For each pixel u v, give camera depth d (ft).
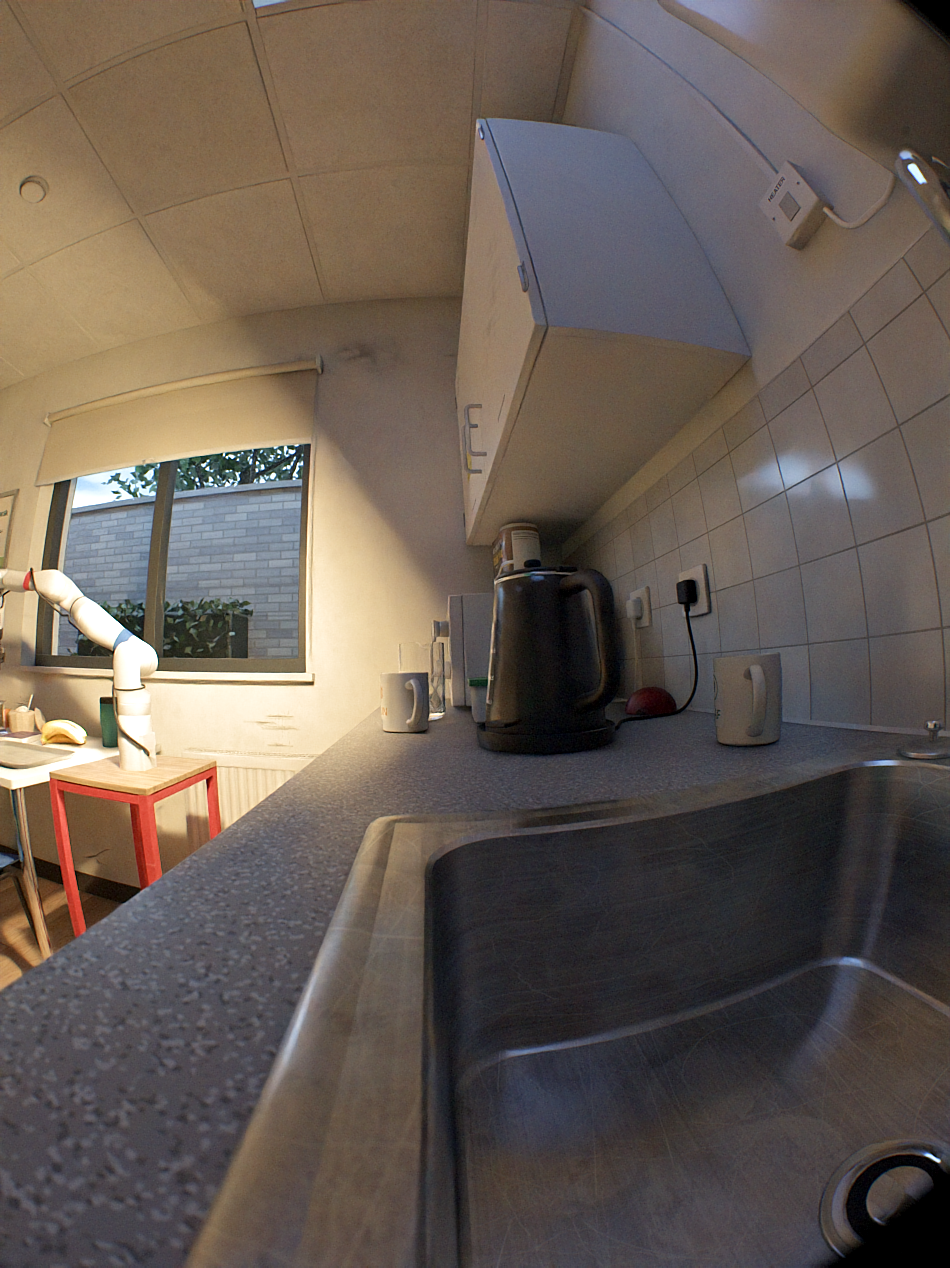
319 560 5.138
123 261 4.181
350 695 4.908
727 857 0.752
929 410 0.685
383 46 2.009
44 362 5.674
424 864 0.669
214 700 4.963
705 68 0.906
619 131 1.937
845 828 0.723
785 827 0.751
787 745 1.123
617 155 1.798
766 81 0.656
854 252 0.772
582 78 2.032
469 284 3.258
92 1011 0.248
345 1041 0.268
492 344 2.550
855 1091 0.221
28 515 5.486
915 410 0.741
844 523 1.155
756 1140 0.247
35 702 5.061
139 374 5.713
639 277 1.617
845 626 1.175
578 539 4.430
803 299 1.119
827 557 1.262
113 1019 0.247
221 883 0.579
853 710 1.109
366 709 4.879
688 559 2.347
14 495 5.519
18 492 5.542
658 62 1.139
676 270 1.624
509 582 1.809
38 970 0.276
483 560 5.053
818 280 1.001
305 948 0.428
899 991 0.378
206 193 3.507
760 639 1.706
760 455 1.608
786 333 1.283
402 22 1.756
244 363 5.608
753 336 1.501
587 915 0.752
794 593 1.469
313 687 4.938
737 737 1.250
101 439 5.507
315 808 1.004
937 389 0.632
